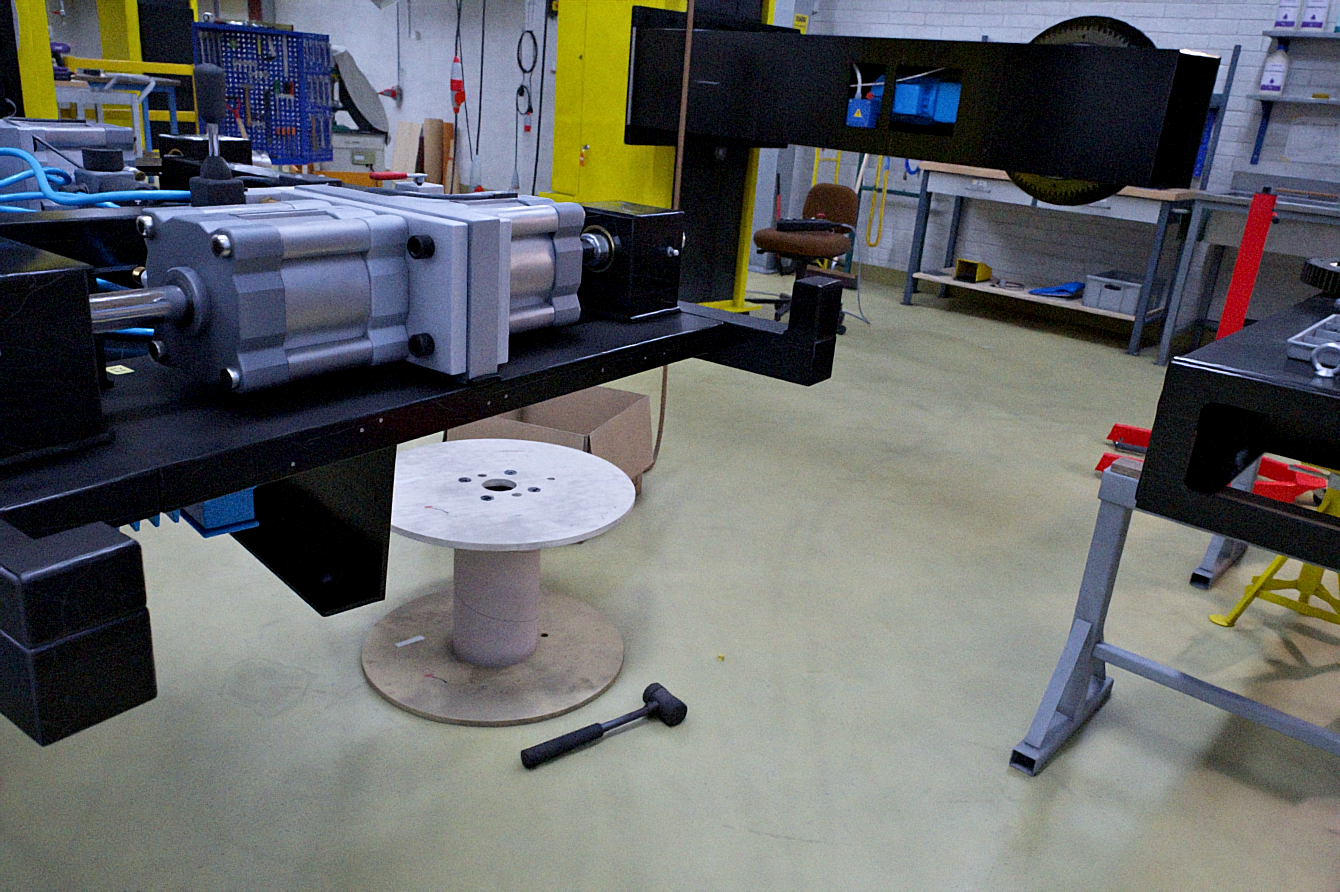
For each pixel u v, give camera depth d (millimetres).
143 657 456
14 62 2250
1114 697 2252
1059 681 1997
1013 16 6114
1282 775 2028
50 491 557
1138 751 2066
